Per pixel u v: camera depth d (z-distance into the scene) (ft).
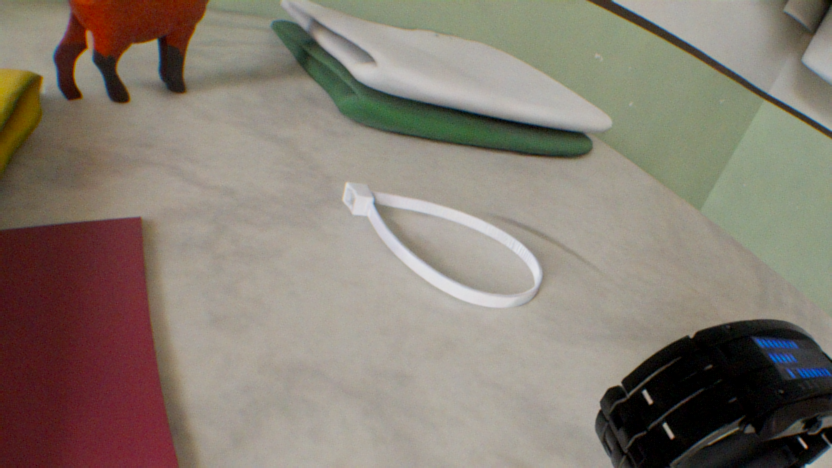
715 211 3.939
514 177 0.850
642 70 2.469
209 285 0.357
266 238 0.438
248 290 0.376
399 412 0.359
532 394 0.441
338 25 0.782
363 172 0.632
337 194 0.559
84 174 0.368
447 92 0.731
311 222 0.492
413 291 0.481
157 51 0.678
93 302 0.273
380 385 0.370
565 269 0.656
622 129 2.713
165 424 0.246
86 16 0.384
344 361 0.371
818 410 0.297
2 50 0.450
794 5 2.416
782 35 3.027
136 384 0.252
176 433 0.253
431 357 0.421
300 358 0.351
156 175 0.426
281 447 0.288
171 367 0.284
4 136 0.296
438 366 0.416
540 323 0.534
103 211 0.349
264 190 0.498
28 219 0.291
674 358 0.307
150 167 0.430
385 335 0.415
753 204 3.706
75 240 0.300
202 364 0.300
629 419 0.303
